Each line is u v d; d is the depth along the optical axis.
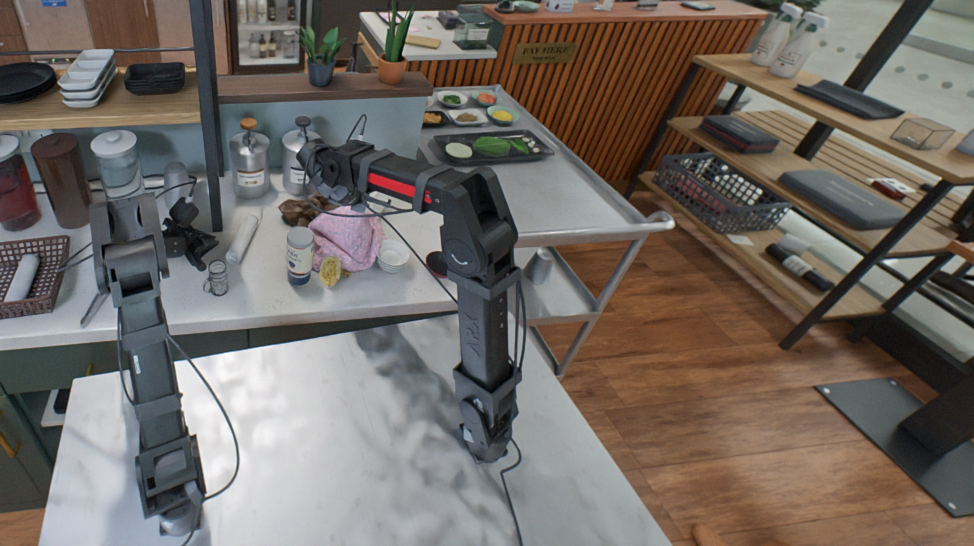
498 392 0.620
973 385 1.424
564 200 1.312
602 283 2.111
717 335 1.892
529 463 0.687
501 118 1.669
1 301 0.933
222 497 0.645
